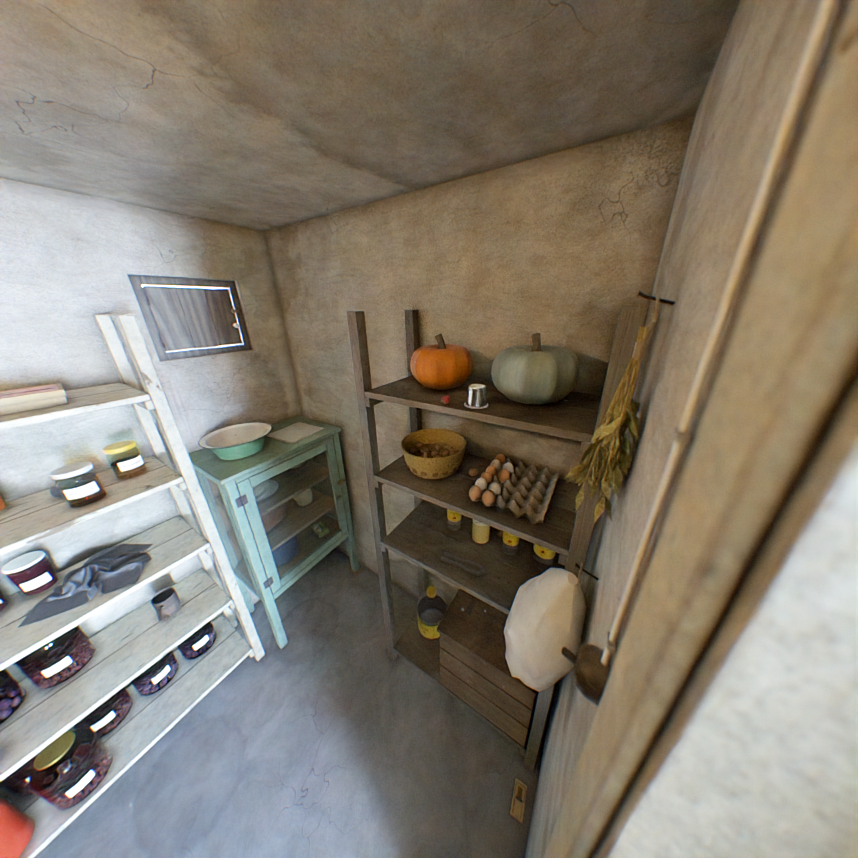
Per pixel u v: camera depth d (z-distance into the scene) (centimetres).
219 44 43.6
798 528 9.1
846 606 9.0
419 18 40.2
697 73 50.6
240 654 145.4
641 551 25.2
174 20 39.9
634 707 15.9
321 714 132.1
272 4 38.0
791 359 8.7
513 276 91.5
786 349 9.0
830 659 9.6
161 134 65.6
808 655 9.9
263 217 125.5
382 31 42.0
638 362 41.6
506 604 94.2
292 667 149.6
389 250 112.7
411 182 92.8
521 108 58.8
